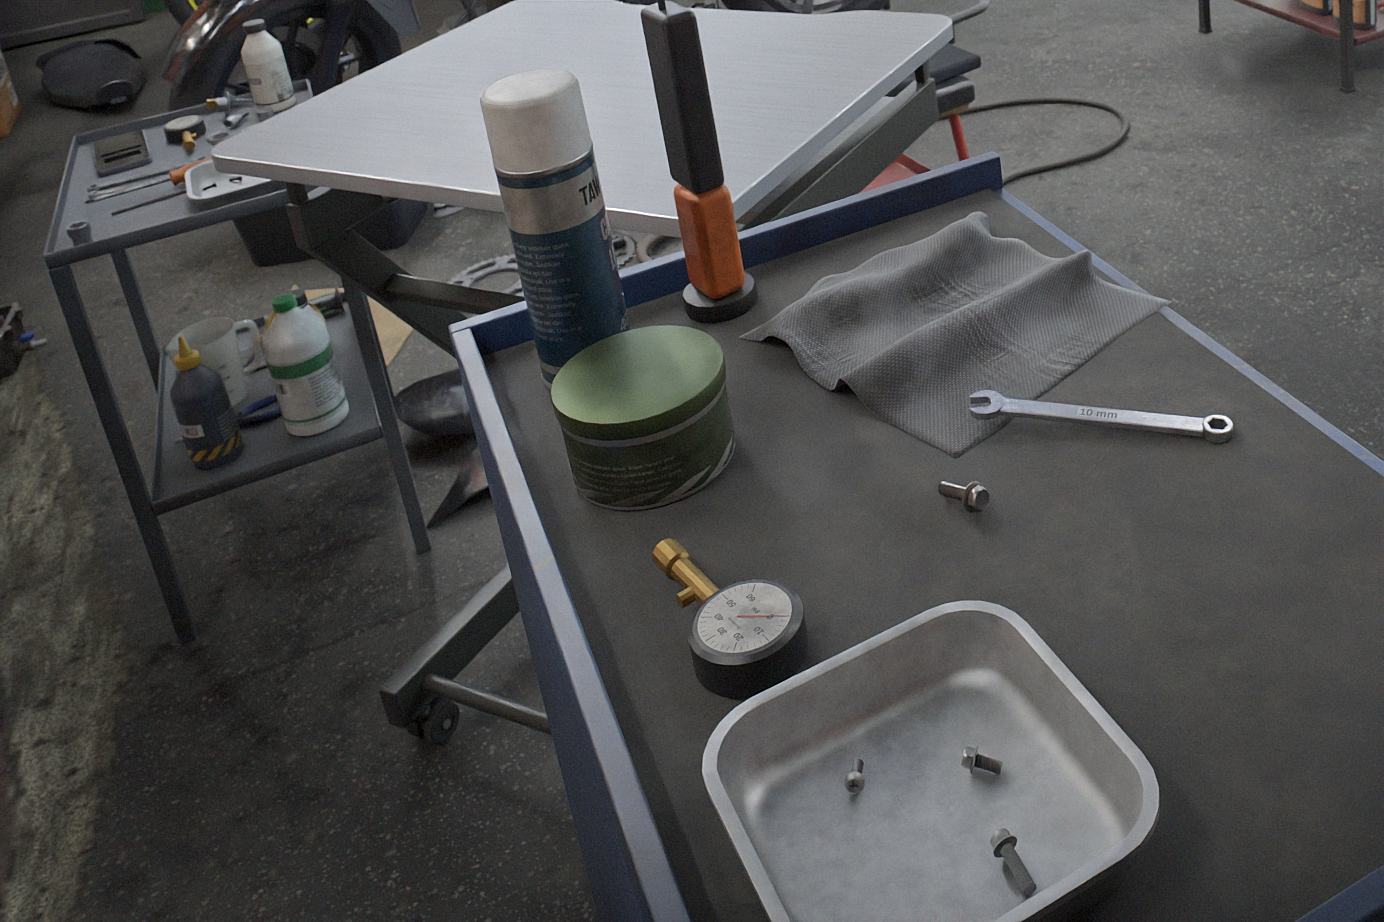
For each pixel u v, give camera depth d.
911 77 2.714
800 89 1.519
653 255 3.005
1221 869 0.568
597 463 0.816
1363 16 3.459
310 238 1.589
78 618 2.102
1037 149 3.304
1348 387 2.302
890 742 0.642
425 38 4.636
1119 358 0.919
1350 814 0.585
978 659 0.673
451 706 1.802
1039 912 0.523
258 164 1.490
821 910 0.567
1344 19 3.363
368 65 3.536
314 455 2.041
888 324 0.986
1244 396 0.866
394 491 2.313
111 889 1.643
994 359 0.931
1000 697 0.660
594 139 1.447
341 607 2.060
